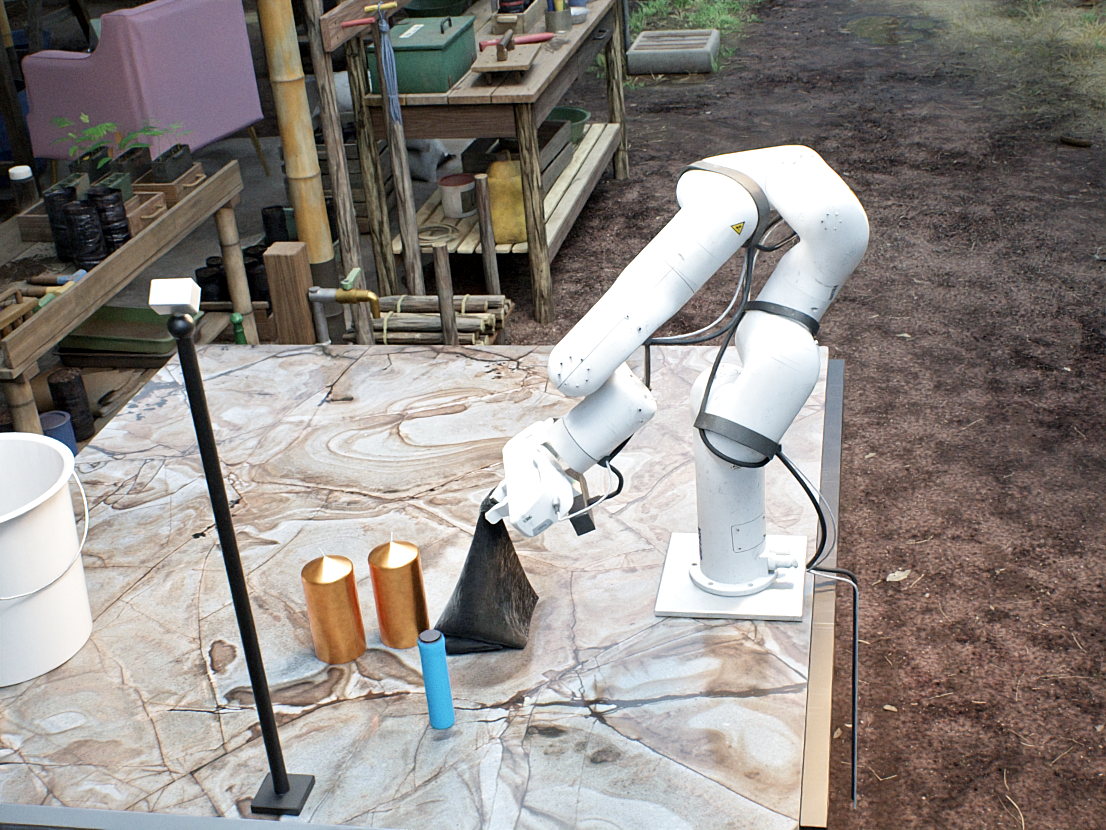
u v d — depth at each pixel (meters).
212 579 2.196
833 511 2.242
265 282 4.940
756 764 1.743
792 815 1.663
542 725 1.837
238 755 1.829
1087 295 4.740
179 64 5.913
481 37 5.212
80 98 5.908
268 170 6.546
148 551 2.282
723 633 1.980
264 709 1.683
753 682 1.881
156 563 2.249
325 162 5.656
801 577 2.064
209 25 6.039
